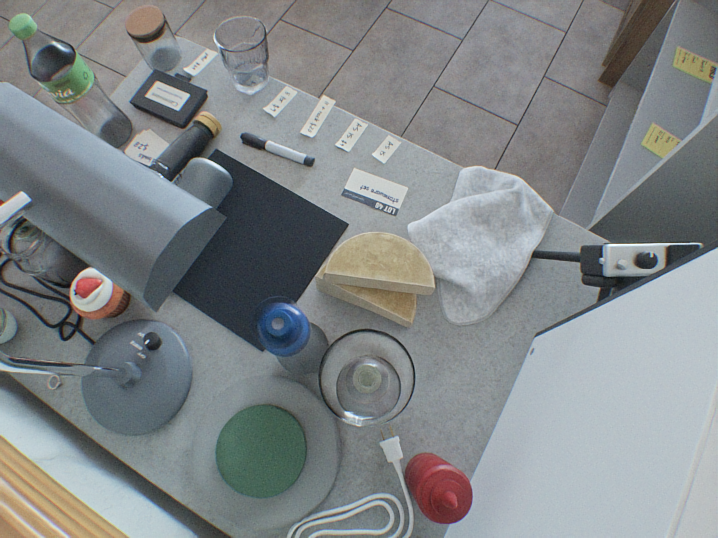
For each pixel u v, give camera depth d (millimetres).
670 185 726
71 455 562
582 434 344
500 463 498
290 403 593
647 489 234
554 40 1704
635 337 338
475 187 691
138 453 588
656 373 285
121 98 757
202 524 602
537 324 635
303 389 598
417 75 1655
